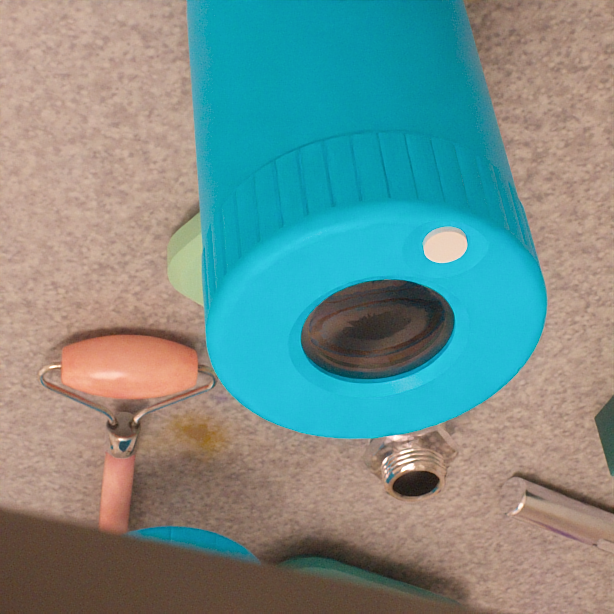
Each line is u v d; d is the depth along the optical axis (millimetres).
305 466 495
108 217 400
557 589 573
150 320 433
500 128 391
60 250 408
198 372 453
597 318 453
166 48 360
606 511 528
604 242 428
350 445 489
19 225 399
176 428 473
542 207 415
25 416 460
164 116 376
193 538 443
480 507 525
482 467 506
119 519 483
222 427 475
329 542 532
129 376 423
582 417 491
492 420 487
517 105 385
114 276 418
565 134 395
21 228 400
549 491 512
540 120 390
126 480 468
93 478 488
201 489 499
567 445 502
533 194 410
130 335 430
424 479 472
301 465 495
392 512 521
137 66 363
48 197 393
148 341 429
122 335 430
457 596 569
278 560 537
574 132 394
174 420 469
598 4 363
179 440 478
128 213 400
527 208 414
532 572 562
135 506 503
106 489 472
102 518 485
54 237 404
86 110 372
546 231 422
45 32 353
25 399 454
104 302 425
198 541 443
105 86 367
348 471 500
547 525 512
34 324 429
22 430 465
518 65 375
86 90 367
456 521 530
